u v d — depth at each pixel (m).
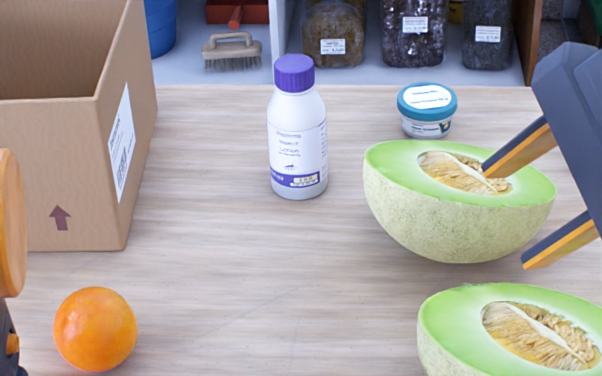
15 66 0.999
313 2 2.621
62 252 0.858
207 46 2.548
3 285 0.420
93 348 0.708
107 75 0.801
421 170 0.795
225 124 1.005
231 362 0.750
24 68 1.000
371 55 2.613
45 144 0.791
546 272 0.815
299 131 0.857
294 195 0.898
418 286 0.808
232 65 2.599
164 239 0.867
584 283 0.802
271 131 0.871
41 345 0.770
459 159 0.832
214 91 1.055
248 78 2.544
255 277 0.824
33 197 0.823
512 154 0.548
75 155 0.797
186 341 0.769
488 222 0.746
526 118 0.994
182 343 0.768
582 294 0.792
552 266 0.820
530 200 0.765
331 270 0.827
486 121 0.992
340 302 0.797
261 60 2.613
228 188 0.921
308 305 0.796
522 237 0.772
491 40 2.468
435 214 0.746
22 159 0.800
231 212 0.893
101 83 0.784
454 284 0.808
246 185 0.923
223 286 0.817
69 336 0.709
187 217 0.890
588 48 0.529
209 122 1.009
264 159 0.955
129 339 0.723
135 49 0.914
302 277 0.822
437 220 0.747
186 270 0.834
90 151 0.795
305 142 0.865
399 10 2.462
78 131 0.783
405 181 0.766
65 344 0.712
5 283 0.419
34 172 0.808
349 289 0.809
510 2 2.422
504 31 2.461
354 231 0.866
